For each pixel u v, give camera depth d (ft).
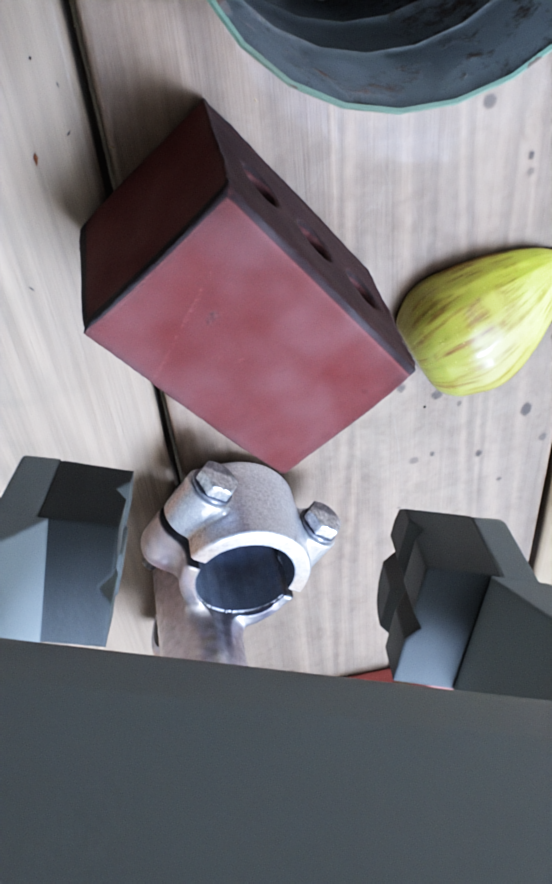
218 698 0.199
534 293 0.839
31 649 0.206
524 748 0.201
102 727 0.184
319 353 0.692
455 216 0.829
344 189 0.787
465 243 0.852
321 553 0.987
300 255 0.631
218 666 0.213
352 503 1.085
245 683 0.207
